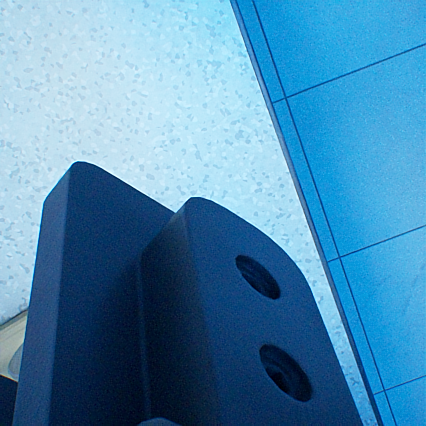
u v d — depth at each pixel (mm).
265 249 71
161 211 79
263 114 355
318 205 1318
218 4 333
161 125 352
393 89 1251
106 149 353
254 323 58
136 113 348
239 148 360
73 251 61
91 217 68
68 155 353
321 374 59
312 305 69
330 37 1208
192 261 59
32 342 55
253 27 1189
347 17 1198
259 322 58
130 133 352
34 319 57
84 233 65
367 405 426
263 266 68
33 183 356
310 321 65
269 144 361
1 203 358
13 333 375
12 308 380
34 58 334
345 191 1313
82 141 351
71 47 334
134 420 50
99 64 338
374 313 1414
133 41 336
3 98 340
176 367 52
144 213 76
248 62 345
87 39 333
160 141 355
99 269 62
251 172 365
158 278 62
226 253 64
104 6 329
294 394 55
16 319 376
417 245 1368
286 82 1229
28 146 349
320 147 1277
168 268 62
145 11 331
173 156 358
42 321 56
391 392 1488
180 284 58
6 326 376
